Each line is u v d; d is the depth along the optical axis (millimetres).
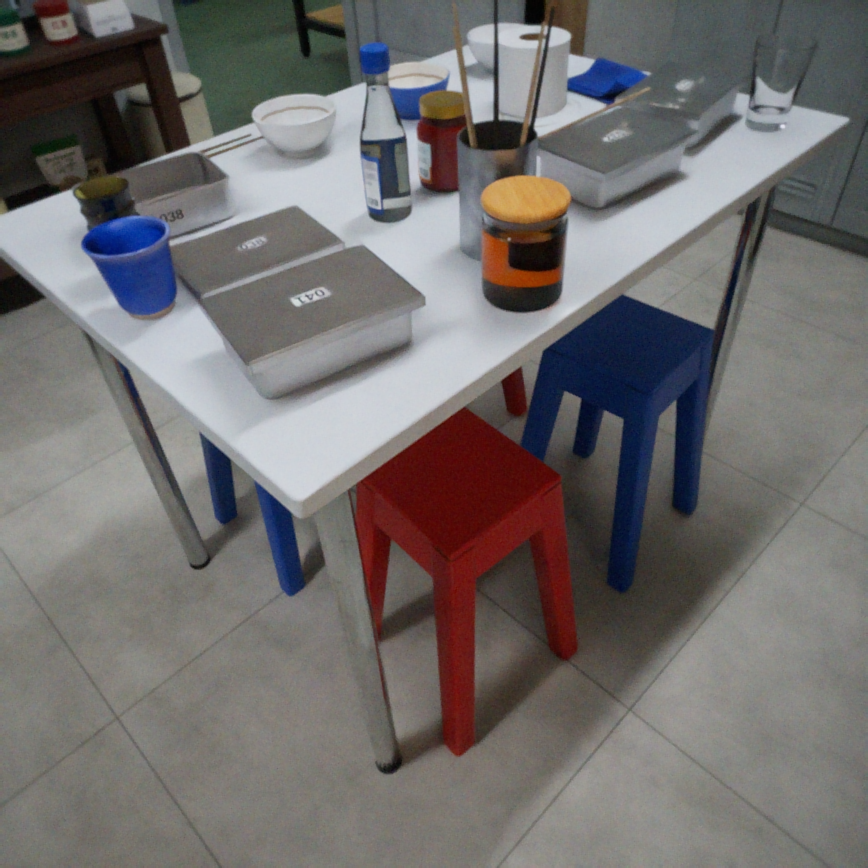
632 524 1241
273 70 3649
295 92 3398
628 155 867
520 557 1412
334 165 1022
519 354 701
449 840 1055
